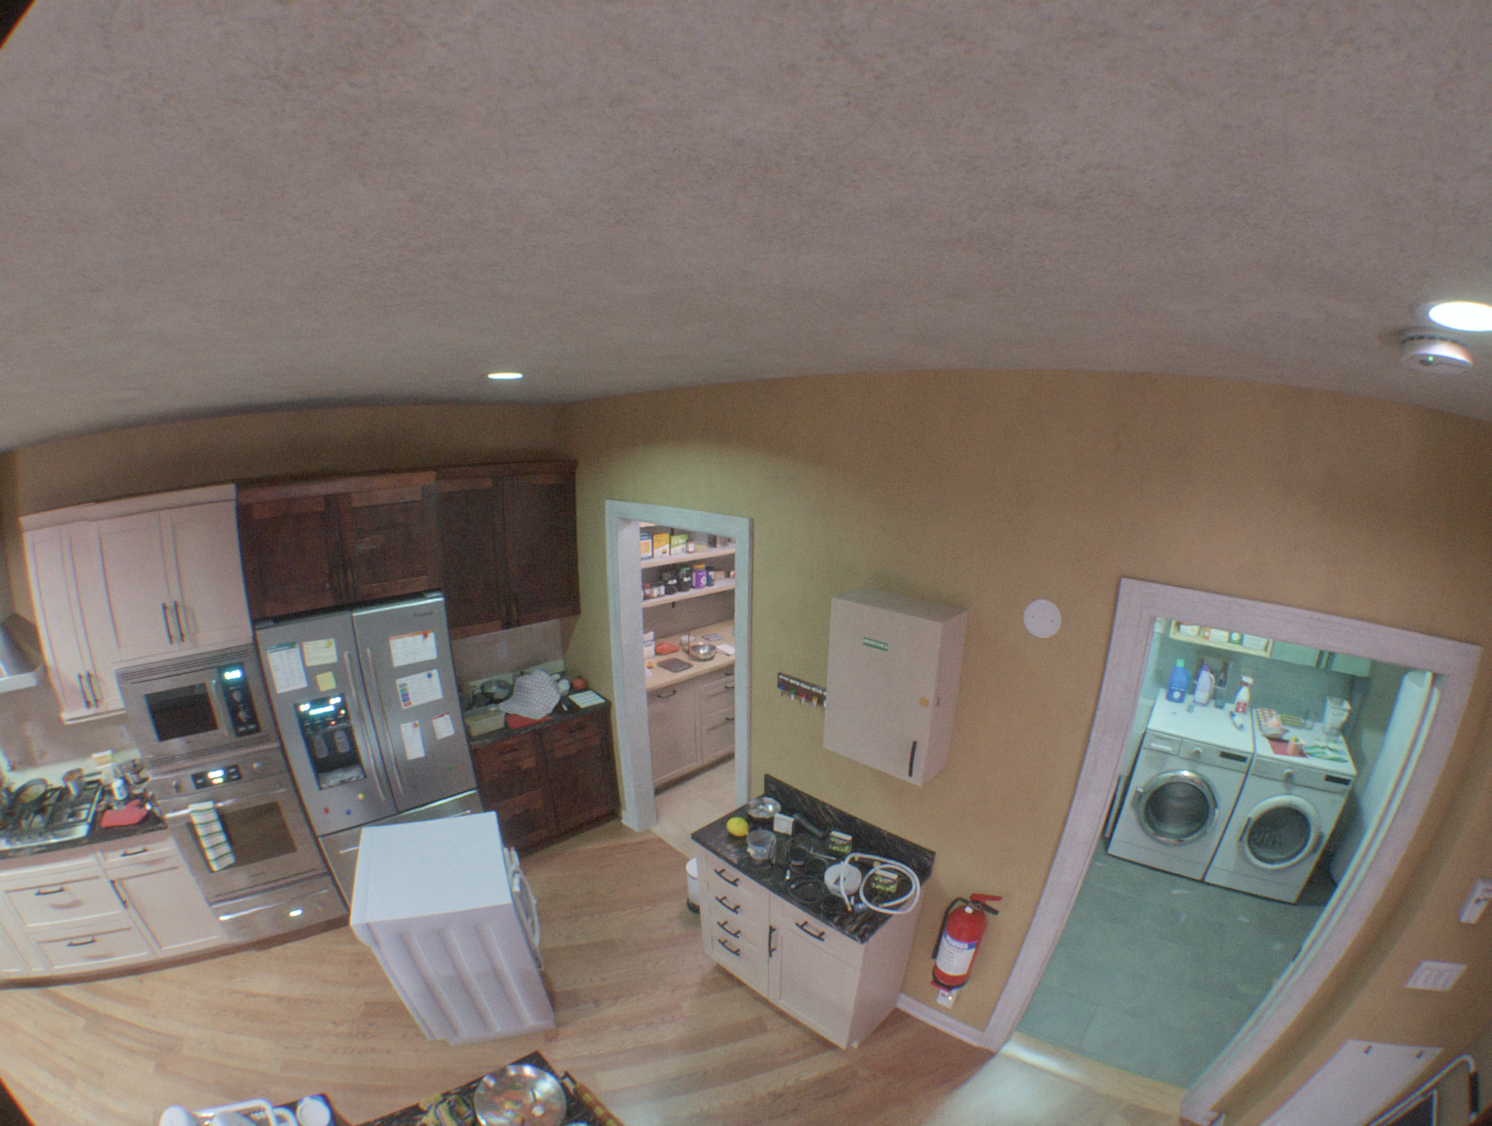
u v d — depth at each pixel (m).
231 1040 0.997
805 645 2.175
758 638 2.342
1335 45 0.110
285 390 1.454
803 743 2.255
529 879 2.765
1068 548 1.474
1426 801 0.751
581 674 3.498
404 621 2.157
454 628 2.754
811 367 1.786
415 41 0.191
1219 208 0.363
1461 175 0.127
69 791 0.982
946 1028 1.902
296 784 1.817
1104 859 2.984
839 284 0.830
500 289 0.783
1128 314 0.785
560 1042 1.732
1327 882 2.160
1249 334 0.719
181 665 1.427
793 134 0.378
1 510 0.745
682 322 1.128
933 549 1.763
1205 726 2.734
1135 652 1.361
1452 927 0.541
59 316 0.258
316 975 1.625
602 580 3.132
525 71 0.256
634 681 3.180
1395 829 0.816
